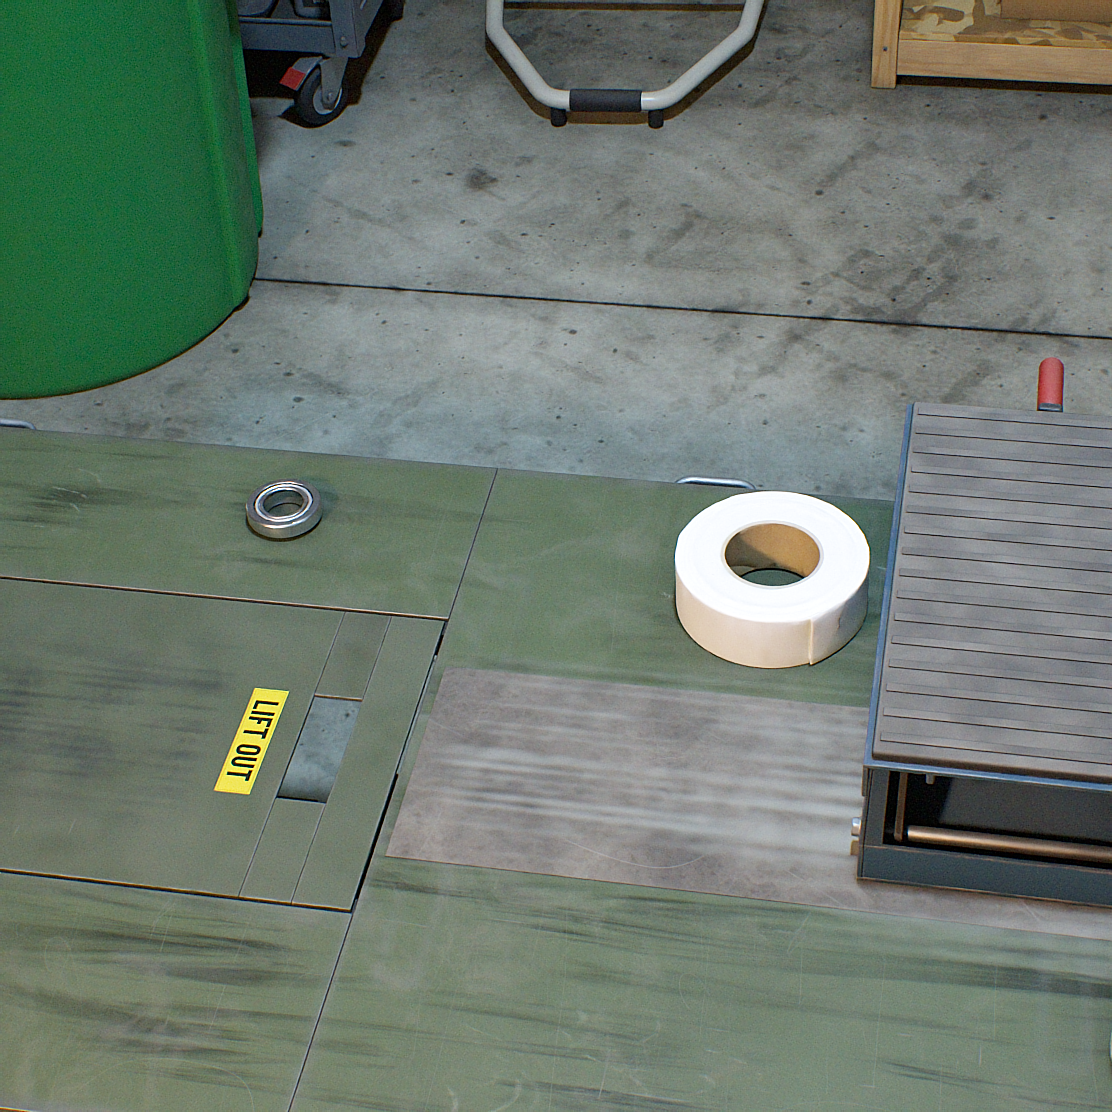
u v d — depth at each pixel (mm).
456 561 1879
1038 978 1533
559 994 1545
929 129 3347
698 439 2837
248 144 3109
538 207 3249
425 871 1632
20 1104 1503
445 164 3348
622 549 1879
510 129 3411
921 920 1575
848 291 3055
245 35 3362
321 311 3087
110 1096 1504
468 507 1930
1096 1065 1480
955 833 1594
